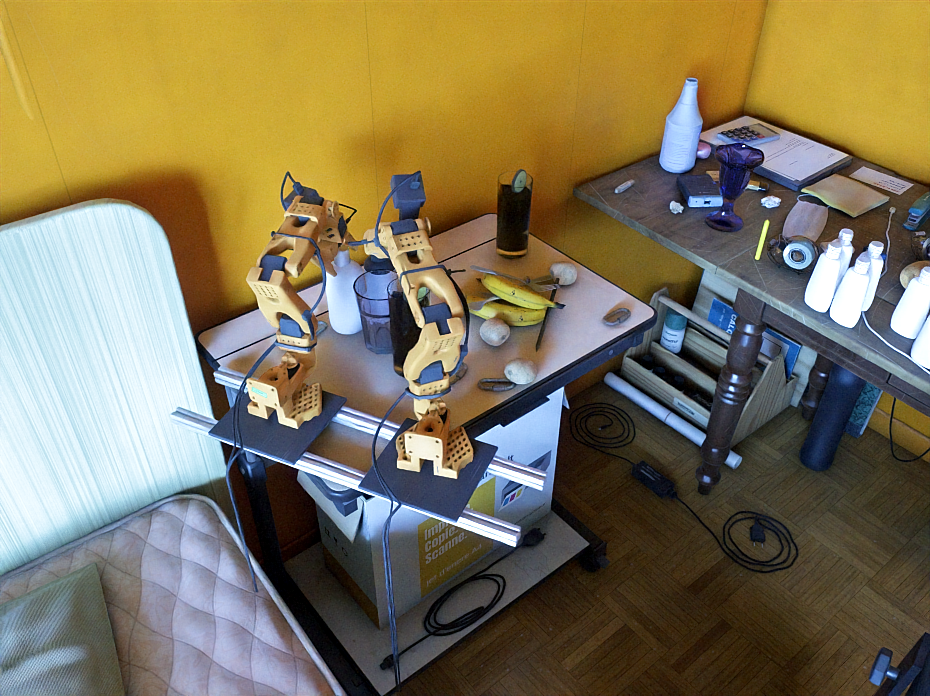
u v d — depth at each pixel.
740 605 1.890
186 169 1.296
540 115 1.753
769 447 2.279
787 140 2.064
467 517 1.085
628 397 2.413
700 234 1.757
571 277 1.517
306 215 1.162
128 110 1.193
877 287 1.608
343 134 1.454
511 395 1.300
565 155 1.872
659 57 1.912
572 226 2.024
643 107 1.968
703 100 2.114
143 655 1.215
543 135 1.791
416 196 1.138
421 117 1.548
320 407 1.222
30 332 1.154
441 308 1.027
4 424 1.202
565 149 1.861
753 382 2.399
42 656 1.136
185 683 1.183
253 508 1.653
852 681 1.749
